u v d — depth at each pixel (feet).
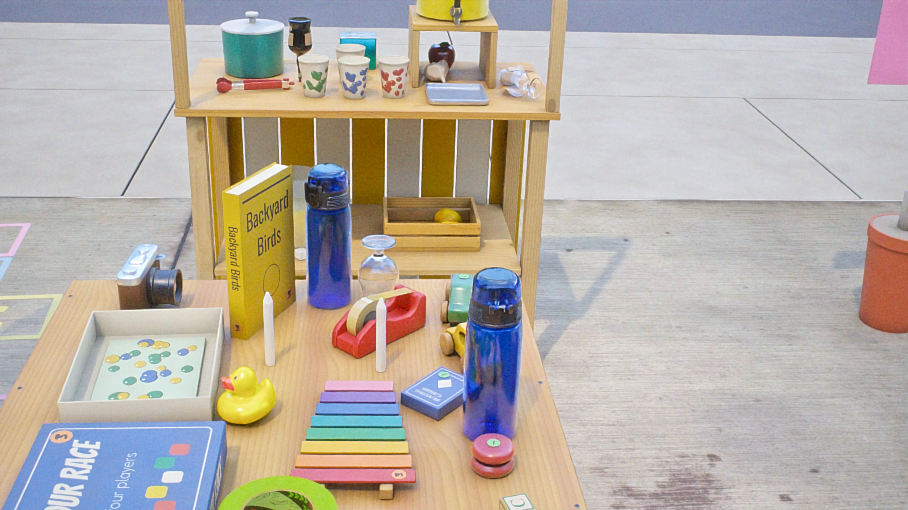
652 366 9.892
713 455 8.608
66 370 4.863
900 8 9.557
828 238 12.883
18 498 3.722
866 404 9.409
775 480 8.325
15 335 9.968
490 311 4.161
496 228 9.870
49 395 4.665
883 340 10.526
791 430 8.985
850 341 10.482
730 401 9.376
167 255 11.737
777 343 10.390
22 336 9.955
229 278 5.071
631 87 18.950
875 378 9.834
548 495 4.147
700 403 9.328
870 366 10.038
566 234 12.695
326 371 4.943
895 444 8.843
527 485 4.201
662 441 8.767
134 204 13.061
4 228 12.248
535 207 8.867
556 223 12.998
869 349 10.345
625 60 20.782
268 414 4.595
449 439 4.473
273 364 4.973
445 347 5.089
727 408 9.269
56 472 3.868
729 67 20.590
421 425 4.562
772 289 11.509
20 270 11.255
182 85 8.134
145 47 20.349
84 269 11.335
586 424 8.959
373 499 4.084
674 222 13.170
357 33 9.490
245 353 5.067
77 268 11.351
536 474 4.270
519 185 10.419
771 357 10.130
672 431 8.908
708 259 12.178
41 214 12.667
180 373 4.816
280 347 5.132
